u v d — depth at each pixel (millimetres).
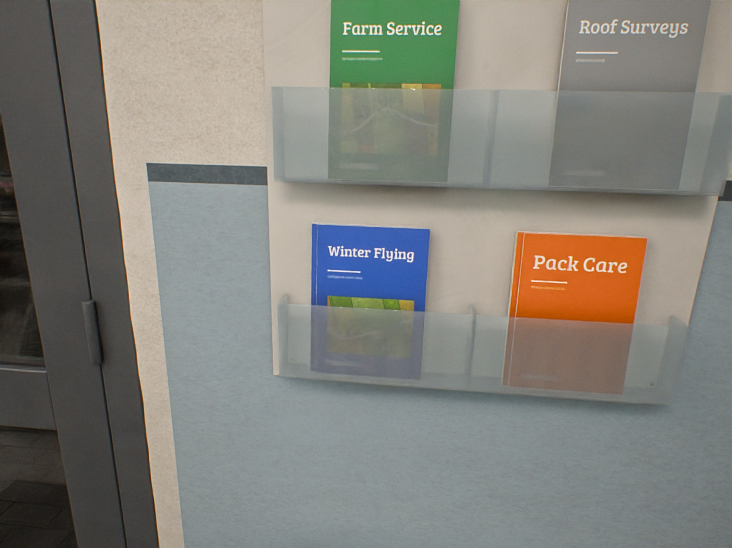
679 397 655
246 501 786
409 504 752
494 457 712
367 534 778
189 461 776
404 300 634
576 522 728
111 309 715
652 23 520
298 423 733
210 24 587
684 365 641
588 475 704
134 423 769
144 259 684
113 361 741
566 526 732
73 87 629
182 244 672
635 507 710
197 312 699
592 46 530
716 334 625
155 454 779
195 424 754
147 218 666
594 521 724
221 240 664
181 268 682
